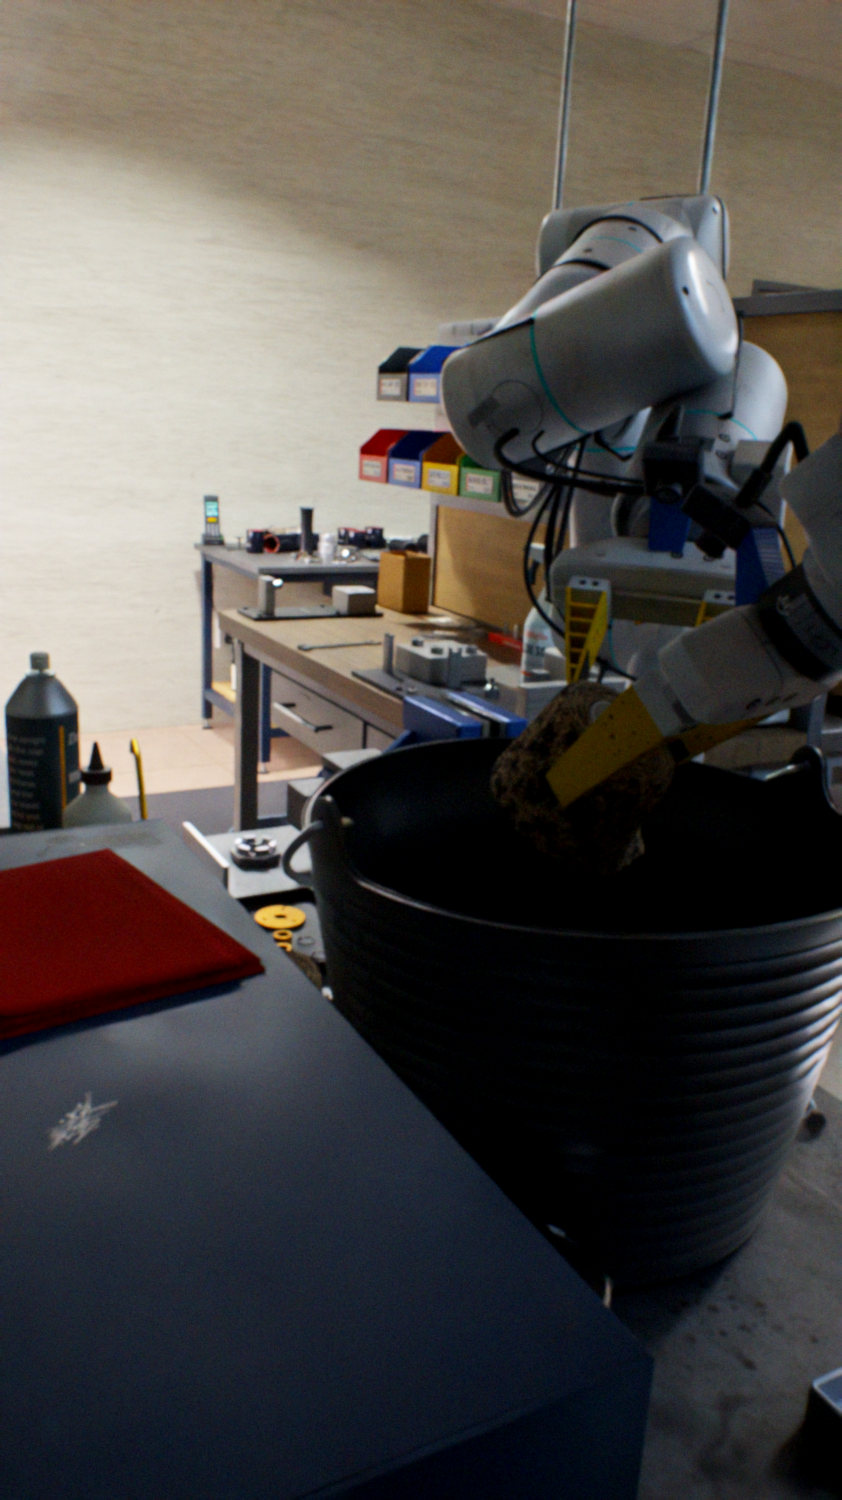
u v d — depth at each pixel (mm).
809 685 559
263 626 2451
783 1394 562
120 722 4907
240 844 1188
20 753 1056
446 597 2773
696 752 655
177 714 5018
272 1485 277
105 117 4259
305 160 4640
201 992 508
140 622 4832
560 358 831
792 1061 588
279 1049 466
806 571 530
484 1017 552
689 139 5445
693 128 5439
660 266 783
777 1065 580
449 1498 296
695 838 807
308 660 2175
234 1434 291
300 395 4892
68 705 1064
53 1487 274
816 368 1738
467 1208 378
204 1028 478
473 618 2719
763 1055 569
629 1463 328
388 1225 368
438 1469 291
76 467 4544
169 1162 393
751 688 526
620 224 1023
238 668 2610
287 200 4649
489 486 2147
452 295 5094
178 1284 339
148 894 585
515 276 5213
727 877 791
